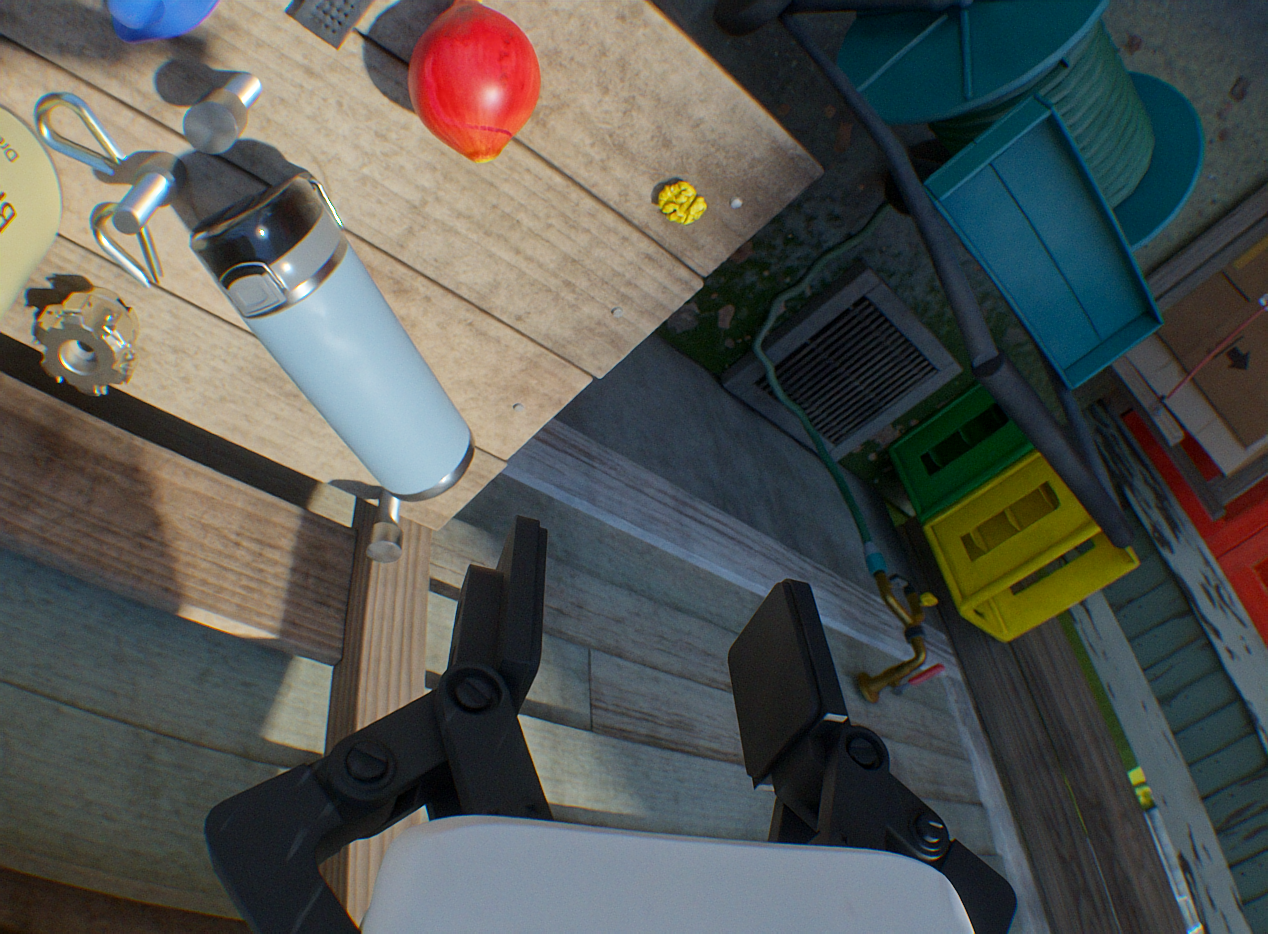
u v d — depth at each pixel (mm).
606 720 866
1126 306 805
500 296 513
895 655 1565
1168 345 1607
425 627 623
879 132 714
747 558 1301
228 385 535
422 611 630
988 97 681
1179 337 1590
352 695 543
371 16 359
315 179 419
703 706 1003
